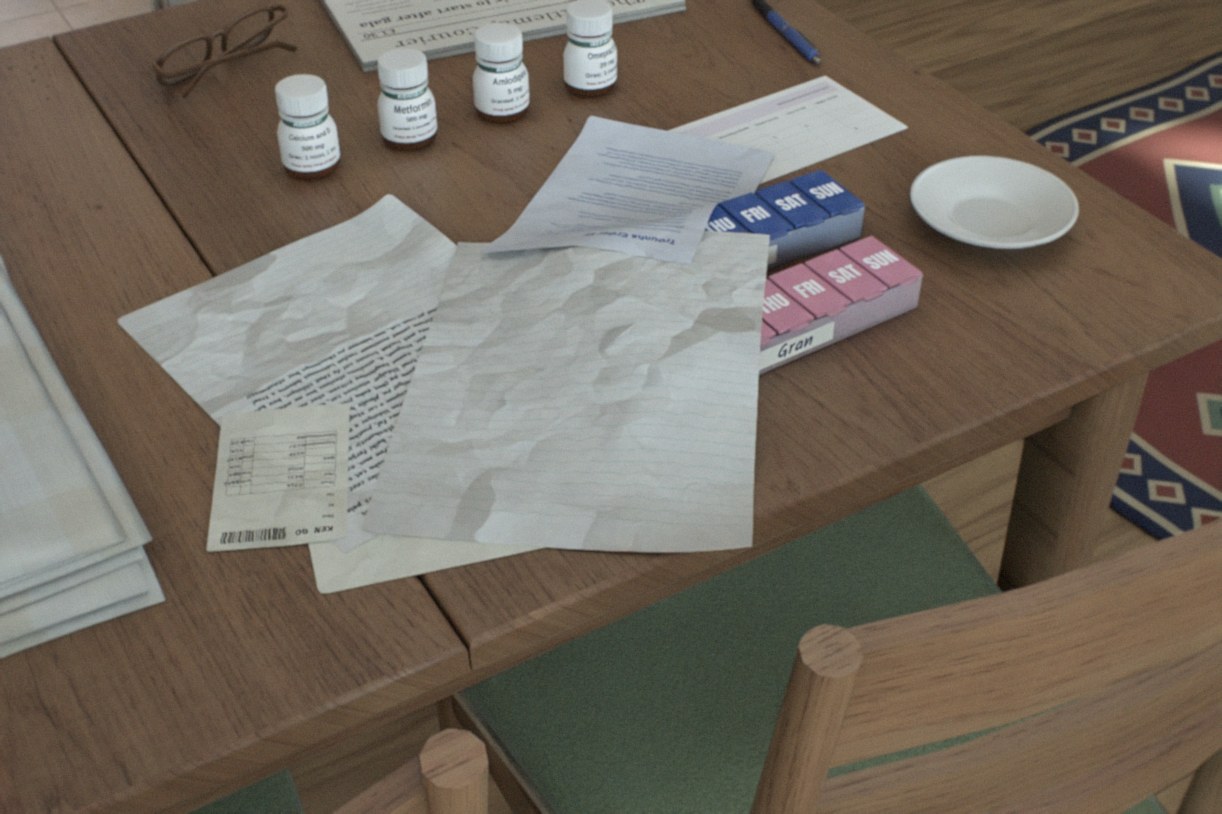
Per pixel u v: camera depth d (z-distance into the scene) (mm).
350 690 769
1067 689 680
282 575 829
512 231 1076
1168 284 1029
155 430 921
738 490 875
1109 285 1029
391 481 883
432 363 964
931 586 1204
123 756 739
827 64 1268
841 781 723
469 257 1047
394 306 1011
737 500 870
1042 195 1085
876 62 1270
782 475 888
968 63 2844
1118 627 664
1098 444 1104
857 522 1259
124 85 1247
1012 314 1004
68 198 1118
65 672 779
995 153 1159
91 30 1322
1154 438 2031
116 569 820
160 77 1224
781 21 1307
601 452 892
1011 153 1159
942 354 973
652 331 940
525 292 999
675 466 882
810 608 1187
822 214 1042
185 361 970
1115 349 976
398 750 1661
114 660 784
